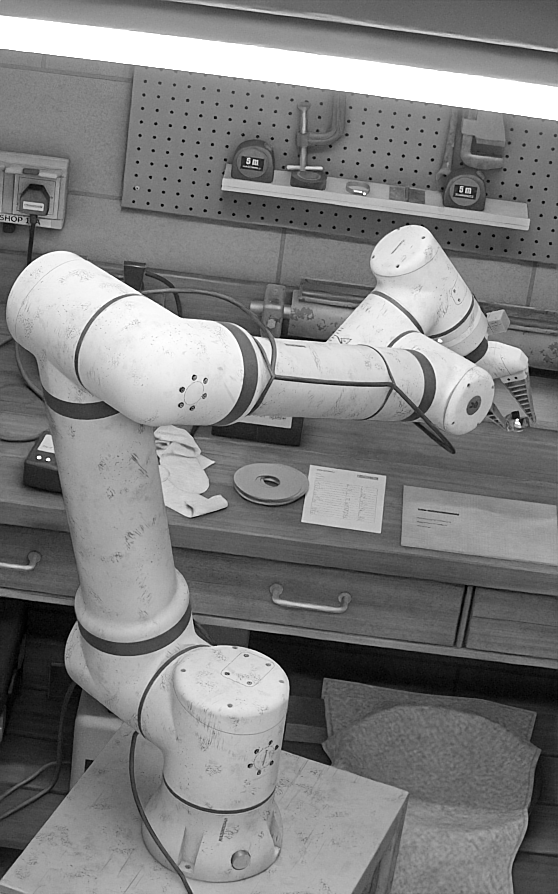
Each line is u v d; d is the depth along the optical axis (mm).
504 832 3977
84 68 3927
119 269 4083
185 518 3575
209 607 3676
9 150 4012
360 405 2969
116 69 3924
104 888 3087
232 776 3056
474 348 3315
